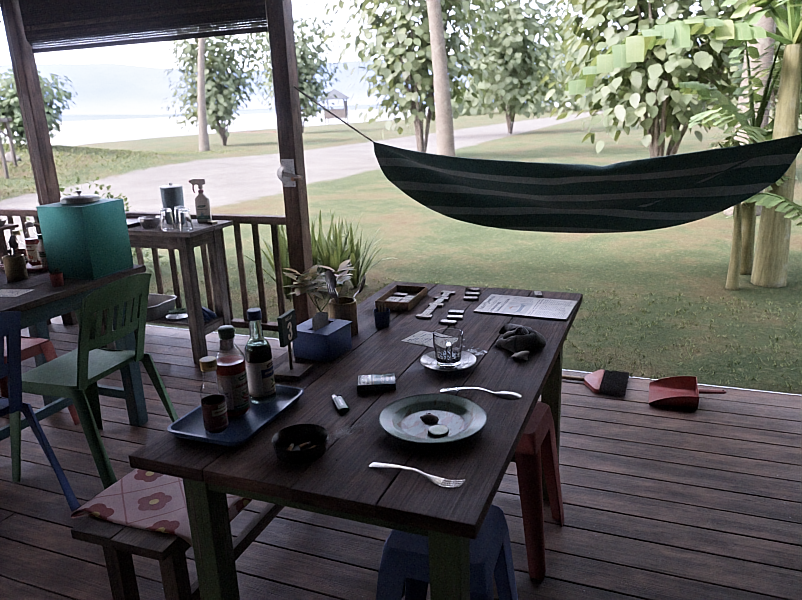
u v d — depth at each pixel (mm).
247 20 3477
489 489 1113
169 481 1731
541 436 1952
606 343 3823
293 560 2080
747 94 4790
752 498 2305
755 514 2217
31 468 2695
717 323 4084
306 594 1931
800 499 2288
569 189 3034
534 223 3226
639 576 1950
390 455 1234
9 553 2168
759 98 5017
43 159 4252
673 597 1863
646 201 3009
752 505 2266
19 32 4035
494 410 1399
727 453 2601
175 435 1328
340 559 2075
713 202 2897
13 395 2259
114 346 4029
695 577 1938
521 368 1615
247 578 2008
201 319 3696
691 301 4543
